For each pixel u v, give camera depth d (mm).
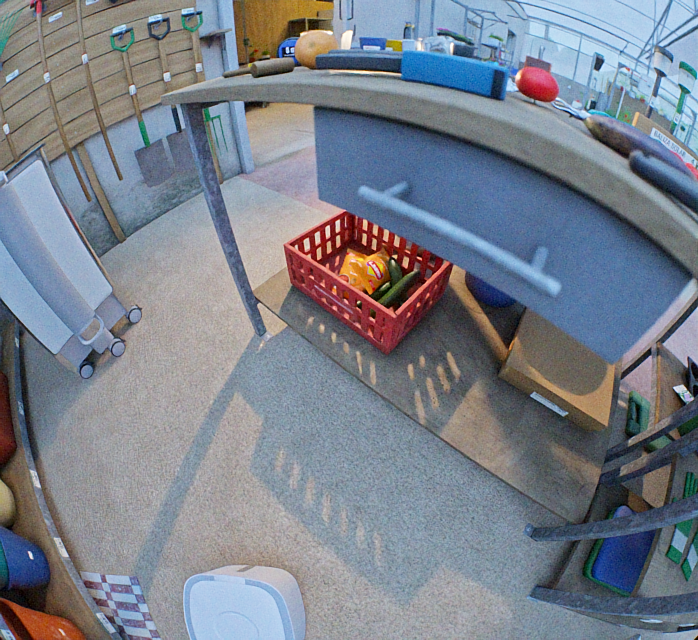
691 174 107
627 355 965
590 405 577
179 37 948
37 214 468
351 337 817
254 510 676
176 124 1292
